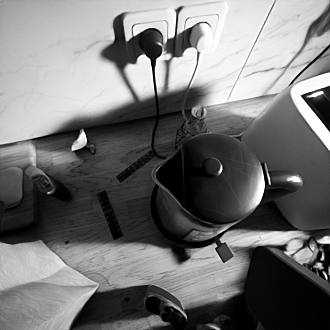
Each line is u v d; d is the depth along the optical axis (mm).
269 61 438
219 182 221
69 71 339
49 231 402
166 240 402
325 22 368
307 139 303
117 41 312
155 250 394
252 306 65
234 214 211
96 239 399
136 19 281
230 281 377
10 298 209
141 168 463
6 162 438
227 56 395
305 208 350
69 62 324
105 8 266
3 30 260
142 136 497
